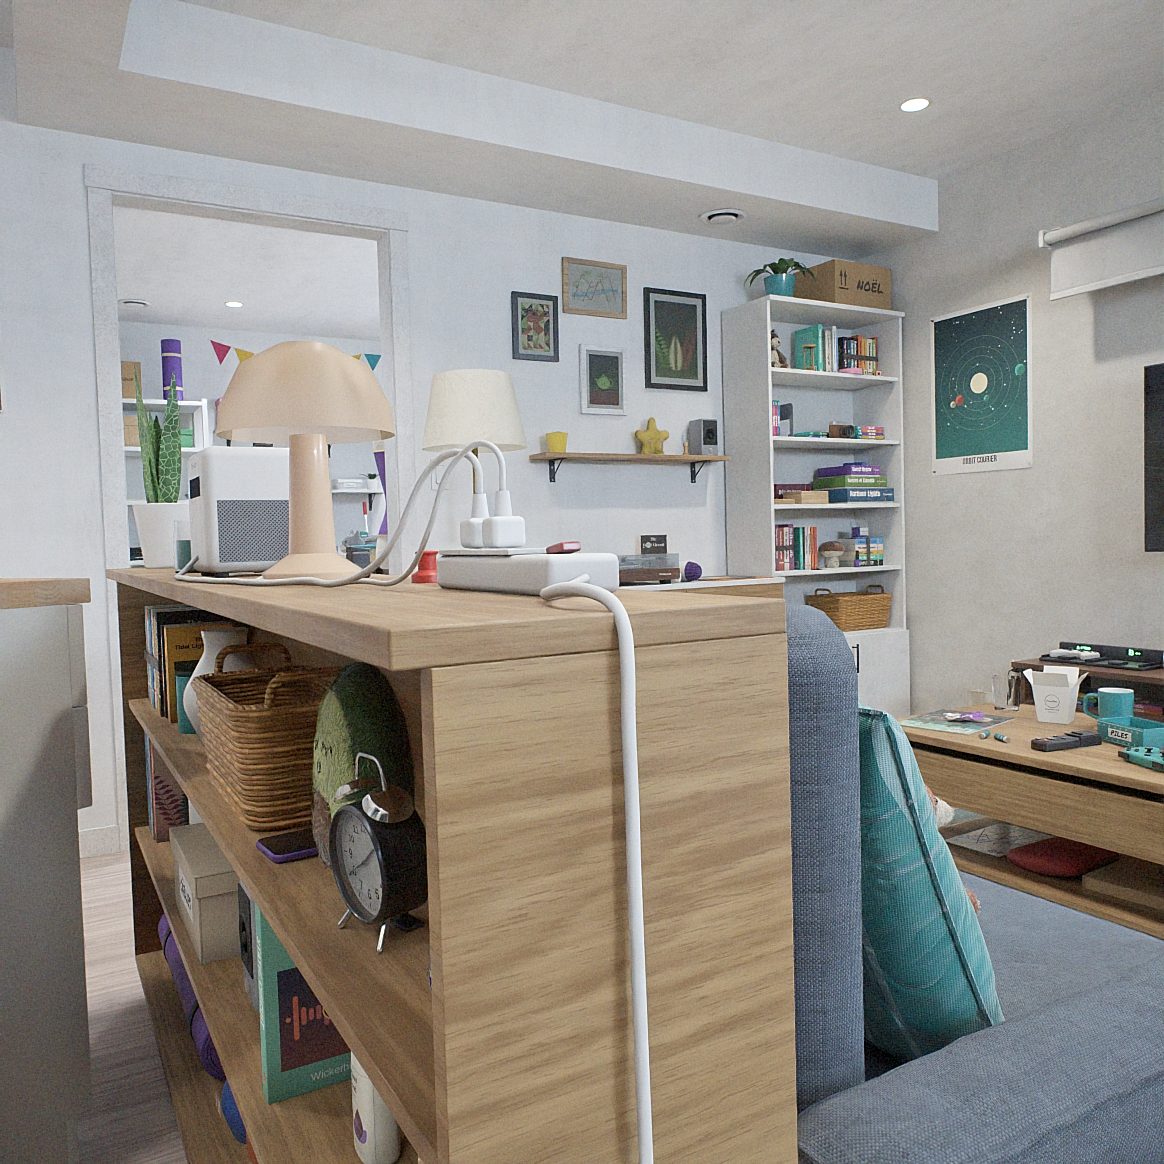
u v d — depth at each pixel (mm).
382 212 3456
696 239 4179
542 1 2717
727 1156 544
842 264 4197
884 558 4513
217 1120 1495
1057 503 3792
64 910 1437
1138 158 3458
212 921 1410
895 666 4383
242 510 1241
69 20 2347
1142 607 3520
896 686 4389
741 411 4154
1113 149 3535
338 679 932
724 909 539
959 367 4156
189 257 5011
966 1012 852
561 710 484
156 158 3097
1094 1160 634
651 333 4055
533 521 3810
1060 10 2844
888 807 789
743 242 4301
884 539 4507
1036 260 3821
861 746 779
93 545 3031
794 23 2873
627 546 4035
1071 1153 627
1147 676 3074
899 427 4400
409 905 776
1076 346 3693
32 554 2948
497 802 467
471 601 616
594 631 493
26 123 2902
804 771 696
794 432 4459
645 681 509
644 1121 497
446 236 3600
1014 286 3911
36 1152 1401
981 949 861
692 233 4151
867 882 820
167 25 2649
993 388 4016
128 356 6379
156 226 4515
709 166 3588
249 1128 1008
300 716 1089
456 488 3643
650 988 515
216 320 6417
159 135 3014
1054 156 3735
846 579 4647
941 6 2803
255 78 2768
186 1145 1435
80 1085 1457
